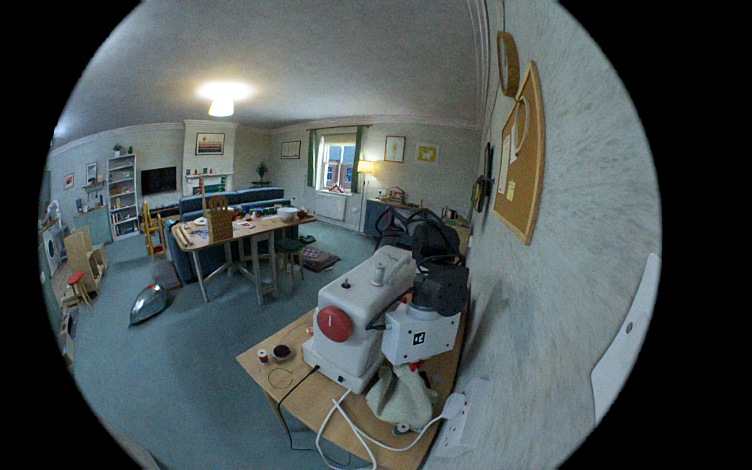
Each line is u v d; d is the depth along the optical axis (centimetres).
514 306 27.4
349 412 33.1
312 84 214.1
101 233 159.4
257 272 158.0
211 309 145.9
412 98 230.0
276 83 202.9
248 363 42.1
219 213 116.8
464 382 34.8
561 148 15.4
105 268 121.1
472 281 96.2
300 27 90.3
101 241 160.5
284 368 43.5
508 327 26.3
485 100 148.0
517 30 15.1
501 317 32.4
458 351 51.6
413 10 61.9
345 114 358.2
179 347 93.9
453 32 73.2
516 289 29.4
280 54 130.8
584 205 10.4
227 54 108.3
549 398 6.1
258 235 152.1
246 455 41.7
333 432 27.5
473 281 92.6
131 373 46.2
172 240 146.2
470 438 12.7
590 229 9.1
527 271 26.3
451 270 24.4
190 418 47.8
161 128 255.9
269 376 39.9
